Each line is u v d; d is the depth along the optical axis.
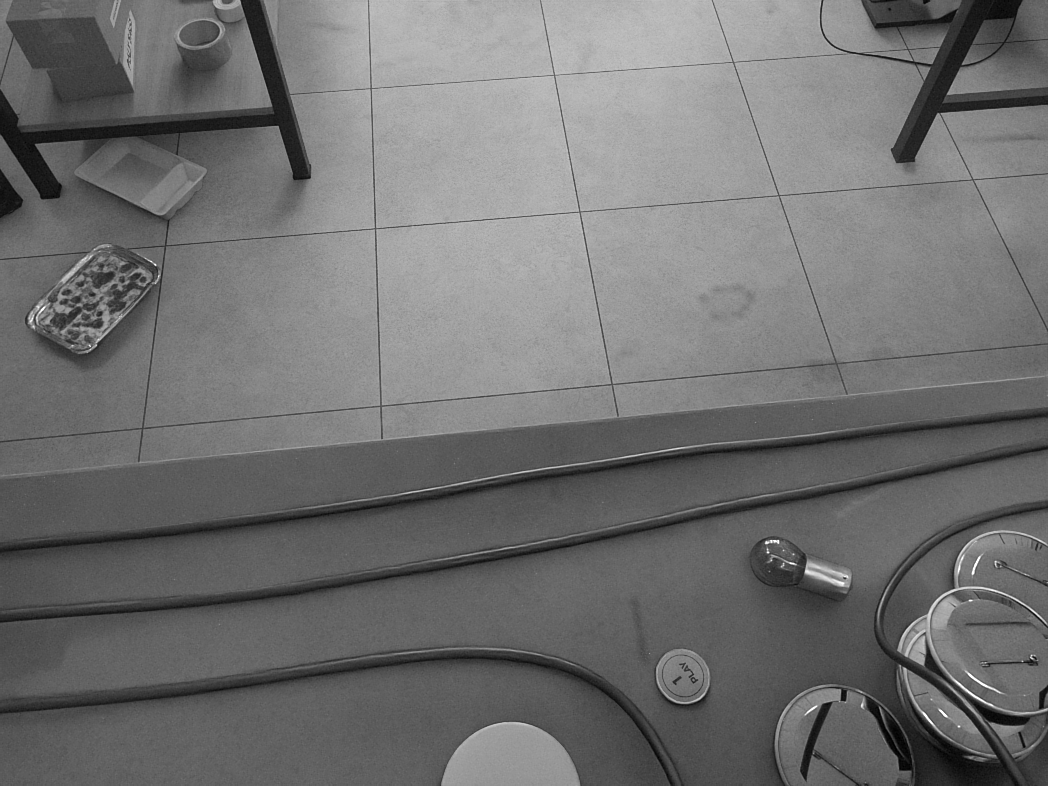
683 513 0.432
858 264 1.705
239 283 1.678
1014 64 1.999
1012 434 0.460
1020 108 1.926
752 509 0.439
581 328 1.627
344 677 0.397
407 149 1.858
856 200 1.789
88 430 1.517
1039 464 0.452
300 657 0.401
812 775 0.370
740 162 1.842
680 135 1.881
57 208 1.773
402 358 1.593
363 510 0.438
